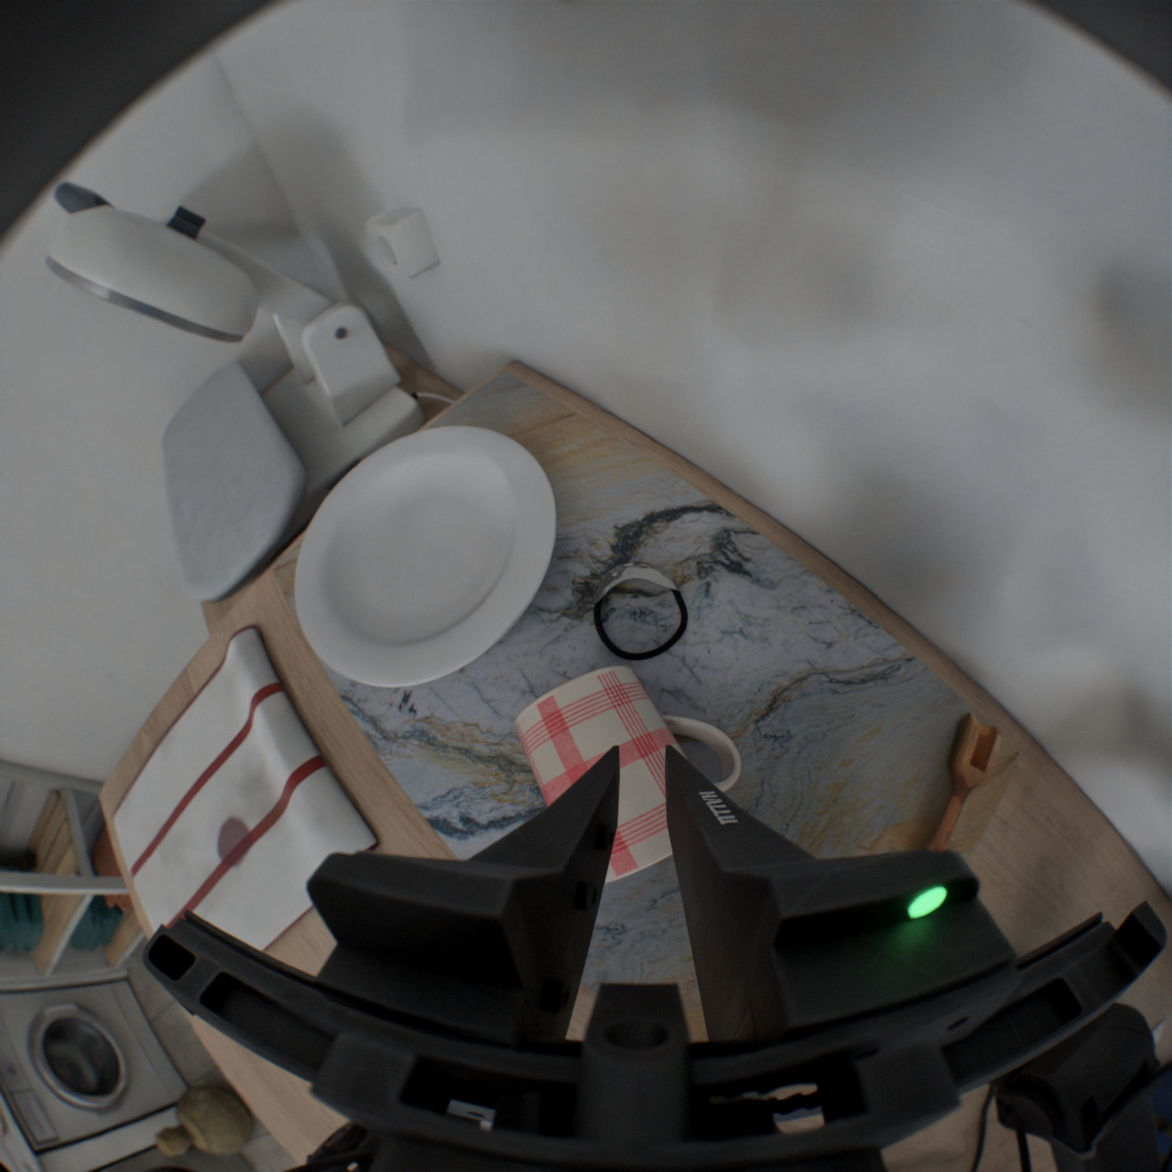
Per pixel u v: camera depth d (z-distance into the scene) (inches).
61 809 23.20
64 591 22.27
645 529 13.19
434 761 10.89
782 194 5.52
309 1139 4.81
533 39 4.87
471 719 11.31
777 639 11.31
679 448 14.29
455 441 14.12
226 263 9.29
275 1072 6.18
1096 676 6.05
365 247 18.98
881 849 8.53
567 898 2.47
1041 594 6.66
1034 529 6.07
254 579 21.33
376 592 12.98
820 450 9.74
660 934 8.46
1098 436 3.93
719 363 10.14
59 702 24.40
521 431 15.53
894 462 8.19
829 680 10.64
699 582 12.27
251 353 28.10
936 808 8.66
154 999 26.99
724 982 2.02
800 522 12.28
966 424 6.14
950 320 5.06
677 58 4.17
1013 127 1.98
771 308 7.77
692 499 13.46
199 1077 21.15
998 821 8.08
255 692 11.47
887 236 4.82
